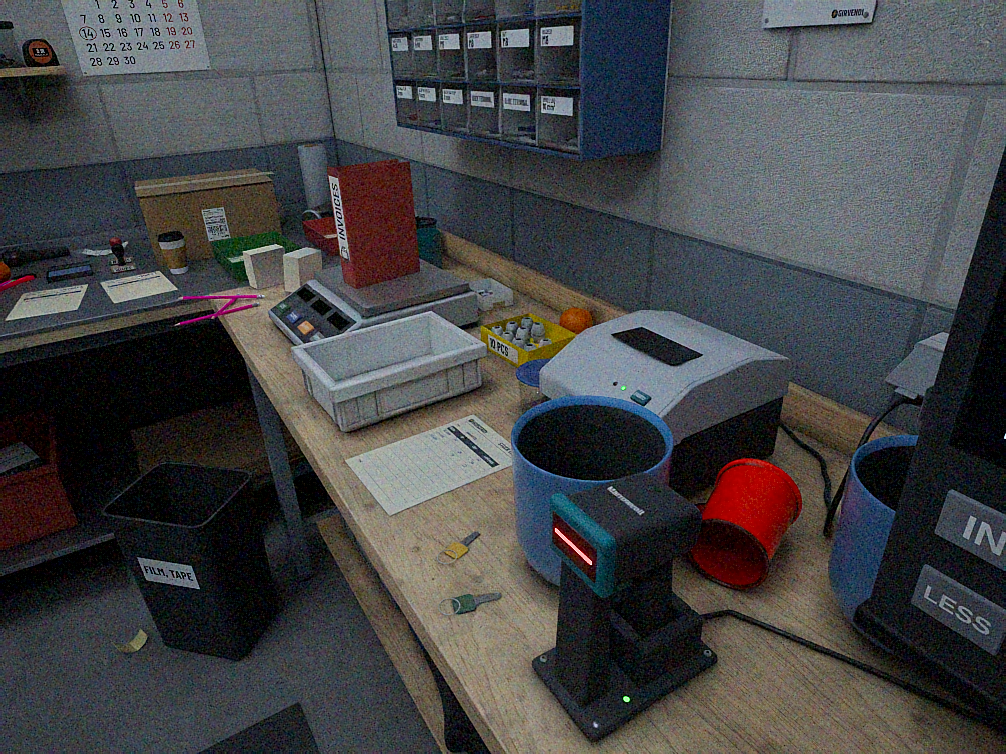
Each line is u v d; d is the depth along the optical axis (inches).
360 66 78.53
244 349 50.23
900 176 29.34
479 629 25.24
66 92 75.89
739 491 26.80
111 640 70.28
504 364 45.95
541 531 24.82
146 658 68.00
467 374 41.59
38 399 86.23
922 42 27.14
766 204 35.64
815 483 32.57
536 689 22.81
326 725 60.48
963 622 17.50
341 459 36.07
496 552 29.02
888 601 19.49
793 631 24.60
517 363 45.04
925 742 20.60
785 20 31.67
